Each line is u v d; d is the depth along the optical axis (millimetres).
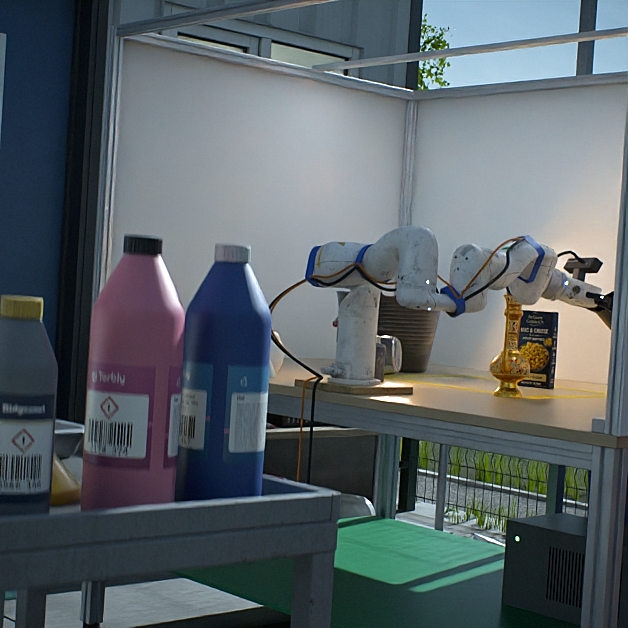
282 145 4121
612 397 2386
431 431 2738
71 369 4914
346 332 3003
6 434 1055
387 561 3741
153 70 3767
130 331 1117
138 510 1075
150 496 1128
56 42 4910
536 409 2839
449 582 3520
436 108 4430
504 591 3315
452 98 4377
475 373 4028
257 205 4066
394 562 3734
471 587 3477
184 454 1214
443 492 5535
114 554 1061
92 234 4930
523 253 2864
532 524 3263
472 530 5648
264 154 4073
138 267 1134
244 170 4022
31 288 4904
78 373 4927
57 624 3721
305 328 4238
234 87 3974
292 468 5696
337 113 4275
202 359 1203
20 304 1069
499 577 3625
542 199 4084
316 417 2988
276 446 5626
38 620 1623
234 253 1220
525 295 2948
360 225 4380
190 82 3860
